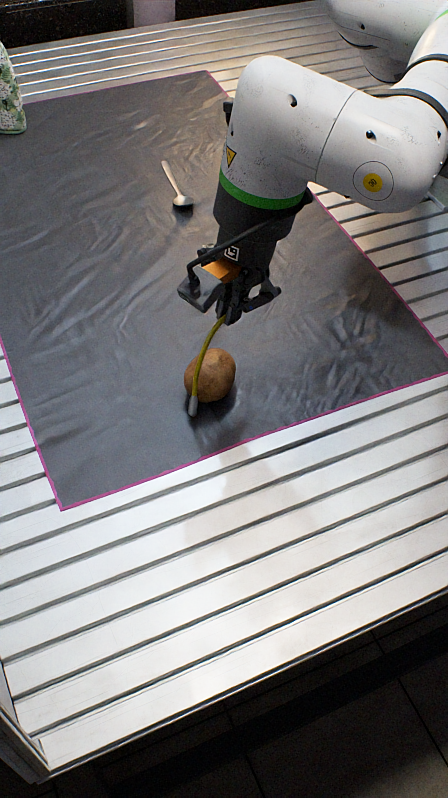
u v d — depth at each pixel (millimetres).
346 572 942
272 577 932
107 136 1524
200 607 902
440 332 1221
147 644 882
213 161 1488
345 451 1060
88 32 1906
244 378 1134
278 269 1294
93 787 977
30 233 1319
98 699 827
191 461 1034
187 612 897
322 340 1193
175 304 1226
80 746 795
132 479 1010
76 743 797
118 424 1067
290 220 835
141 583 918
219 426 1074
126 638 873
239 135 750
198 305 855
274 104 712
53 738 798
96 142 1508
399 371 1161
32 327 1176
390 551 964
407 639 1700
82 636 871
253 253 865
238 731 1347
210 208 1391
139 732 814
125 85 1656
